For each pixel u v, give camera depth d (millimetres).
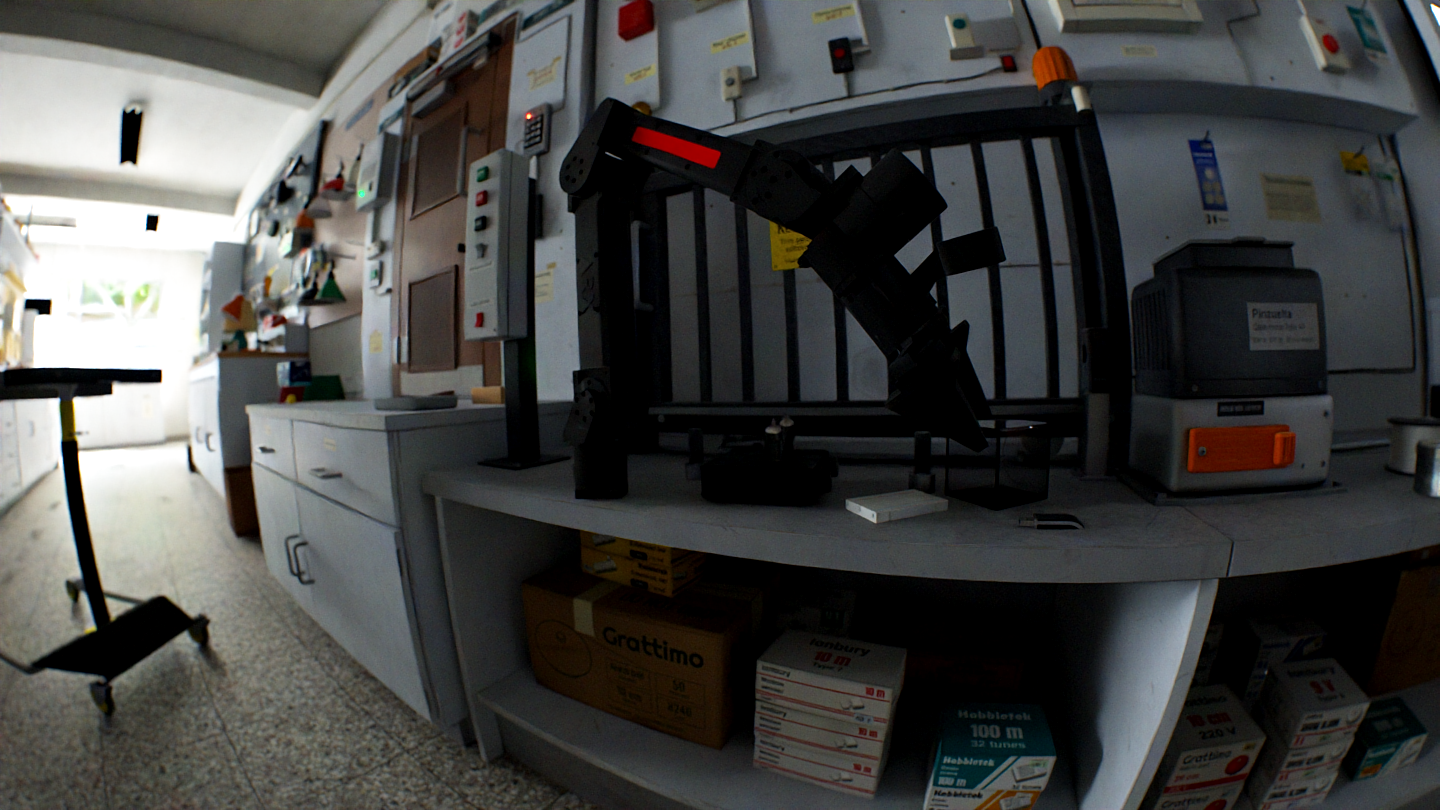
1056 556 286
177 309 5079
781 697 521
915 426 620
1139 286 399
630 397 532
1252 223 474
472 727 753
